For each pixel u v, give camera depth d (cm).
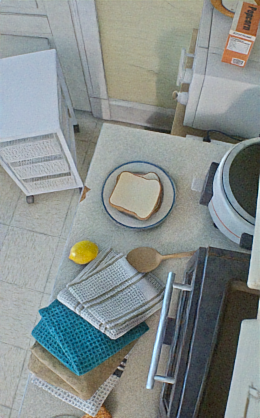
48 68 132.5
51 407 66.1
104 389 65.3
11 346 154.5
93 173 85.4
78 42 145.2
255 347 20.2
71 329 65.8
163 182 82.7
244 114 91.7
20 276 166.8
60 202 180.8
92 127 197.3
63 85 157.6
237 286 53.6
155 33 131.1
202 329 51.8
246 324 23.3
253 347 20.5
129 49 143.3
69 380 63.0
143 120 193.5
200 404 46.6
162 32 129.8
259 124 94.4
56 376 65.4
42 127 122.0
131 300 71.9
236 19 73.3
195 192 83.2
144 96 173.7
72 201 180.9
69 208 179.5
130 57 148.1
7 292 163.9
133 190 80.2
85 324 66.8
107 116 195.6
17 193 183.0
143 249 77.7
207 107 92.7
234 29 72.0
